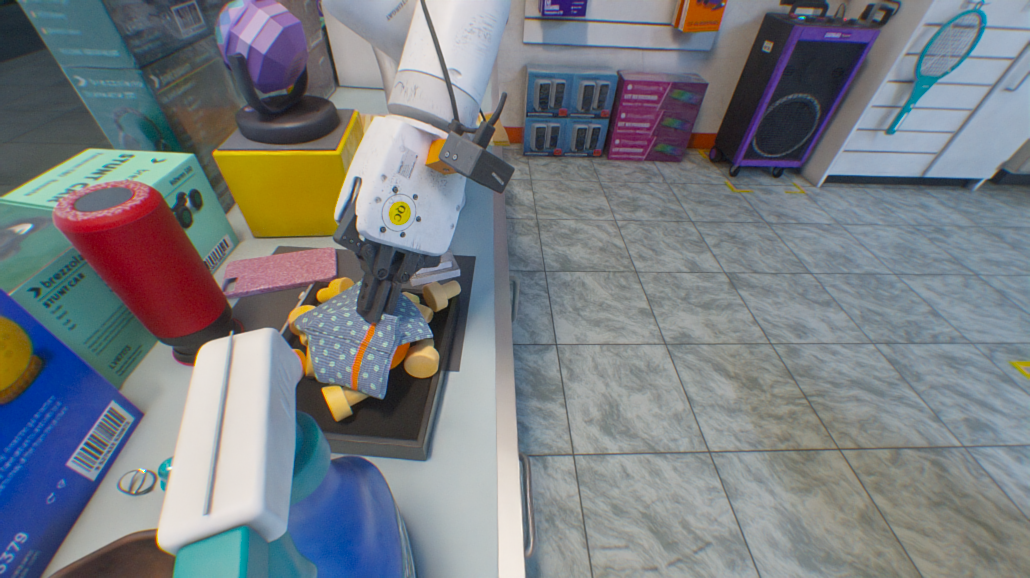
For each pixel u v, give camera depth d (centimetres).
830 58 162.6
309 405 38.9
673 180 198.6
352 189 34.2
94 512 33.6
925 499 91.9
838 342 125.7
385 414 38.6
